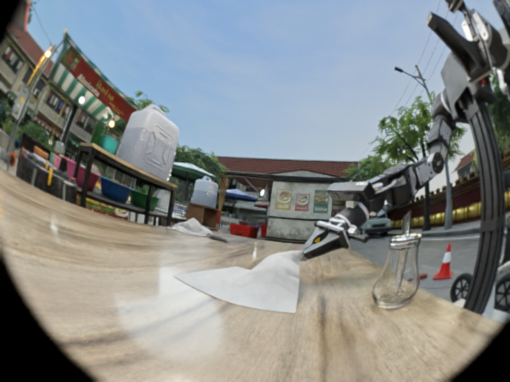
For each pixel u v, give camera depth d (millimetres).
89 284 64
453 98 290
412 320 77
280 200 4820
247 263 442
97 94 1739
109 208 2024
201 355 56
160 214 1286
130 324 54
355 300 189
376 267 372
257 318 147
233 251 584
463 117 296
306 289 265
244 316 148
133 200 1172
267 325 131
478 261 112
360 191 302
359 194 309
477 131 212
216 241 733
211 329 103
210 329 103
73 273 55
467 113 250
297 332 116
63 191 285
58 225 109
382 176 369
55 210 141
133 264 189
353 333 97
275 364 59
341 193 362
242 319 139
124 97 2331
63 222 134
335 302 194
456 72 249
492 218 120
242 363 57
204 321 115
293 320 146
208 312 139
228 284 247
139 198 1183
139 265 198
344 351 68
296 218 4539
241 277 270
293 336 108
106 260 143
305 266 461
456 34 71
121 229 353
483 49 51
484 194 170
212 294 194
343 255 629
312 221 4441
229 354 67
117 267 146
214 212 2087
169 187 1088
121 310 65
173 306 125
